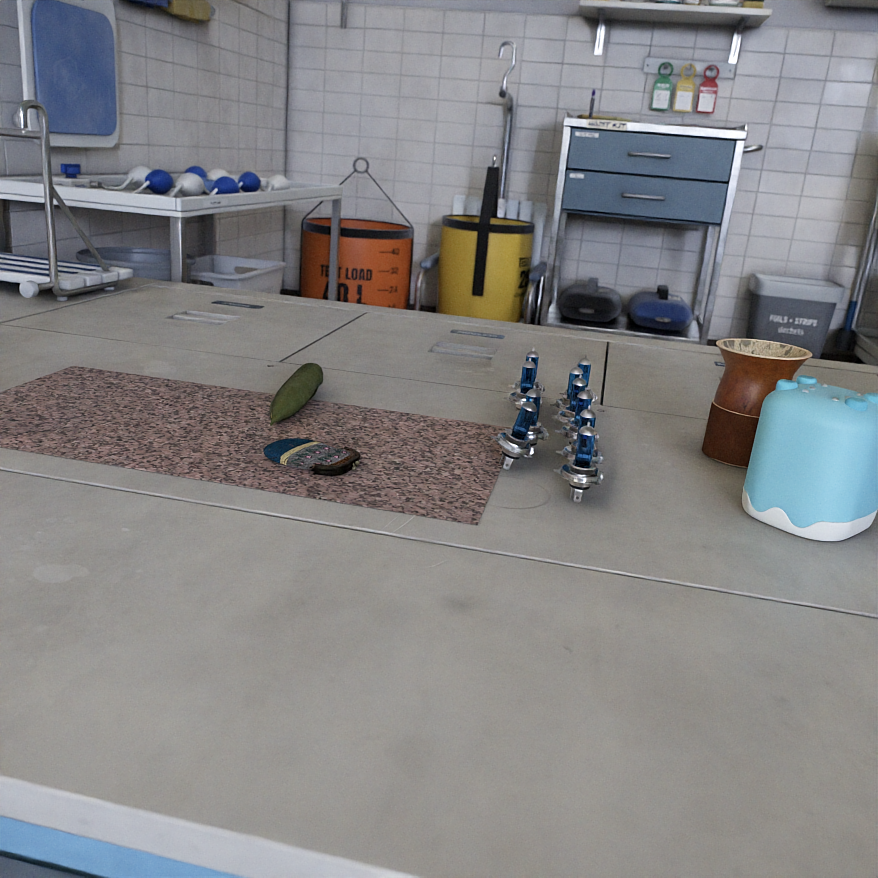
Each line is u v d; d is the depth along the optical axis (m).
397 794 0.426
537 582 0.650
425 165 3.391
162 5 2.330
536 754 0.463
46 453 0.815
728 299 3.299
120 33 2.281
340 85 3.368
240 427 0.931
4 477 0.756
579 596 0.634
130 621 0.554
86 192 1.799
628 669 0.548
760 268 3.241
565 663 0.549
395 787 0.430
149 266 1.931
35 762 0.427
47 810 0.414
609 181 2.842
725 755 0.475
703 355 1.507
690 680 0.542
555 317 3.129
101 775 0.422
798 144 3.087
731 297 3.295
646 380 1.297
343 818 0.408
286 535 0.692
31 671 0.496
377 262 2.906
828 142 3.065
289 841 0.392
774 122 3.083
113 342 1.249
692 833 0.417
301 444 0.863
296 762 0.442
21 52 1.831
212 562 0.639
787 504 0.772
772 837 0.419
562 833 0.410
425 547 0.691
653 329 3.057
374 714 0.484
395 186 3.441
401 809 0.416
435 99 3.309
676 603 0.636
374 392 1.109
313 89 3.395
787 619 0.627
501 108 3.266
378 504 0.763
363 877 0.384
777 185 3.142
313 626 0.566
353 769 0.440
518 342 1.486
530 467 0.889
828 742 0.493
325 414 1.000
